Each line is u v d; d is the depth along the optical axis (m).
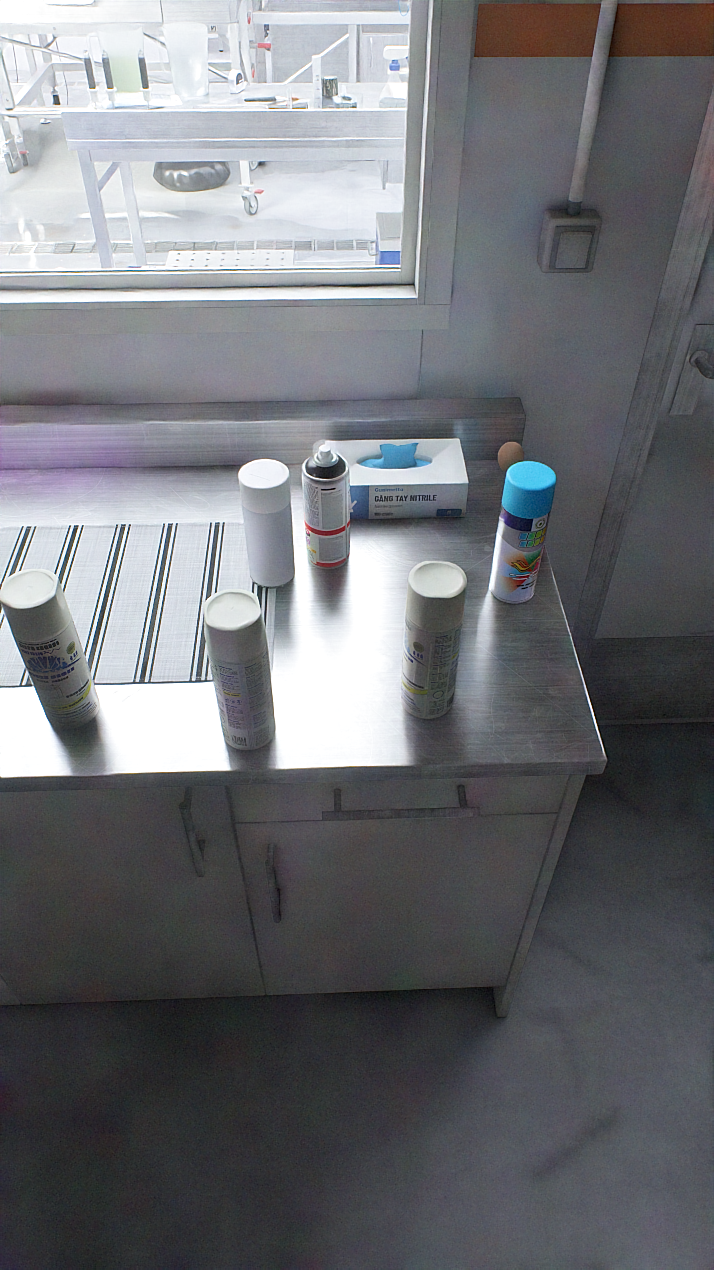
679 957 1.787
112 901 1.300
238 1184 1.501
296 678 1.106
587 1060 1.646
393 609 1.196
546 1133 1.559
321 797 1.123
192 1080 1.618
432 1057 1.648
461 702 1.080
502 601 1.208
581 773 1.037
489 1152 1.538
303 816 1.153
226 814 1.142
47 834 1.160
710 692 2.123
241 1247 1.438
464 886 1.311
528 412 1.462
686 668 2.055
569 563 1.712
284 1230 1.455
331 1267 1.420
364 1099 1.597
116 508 1.350
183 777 1.010
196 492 1.381
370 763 1.015
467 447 1.431
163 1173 1.512
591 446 1.517
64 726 1.043
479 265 1.280
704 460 1.628
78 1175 1.509
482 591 1.222
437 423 1.396
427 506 1.322
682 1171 1.519
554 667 1.122
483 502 1.366
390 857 1.240
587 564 1.716
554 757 1.022
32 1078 1.619
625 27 1.073
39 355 1.353
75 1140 1.547
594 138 1.163
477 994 1.732
